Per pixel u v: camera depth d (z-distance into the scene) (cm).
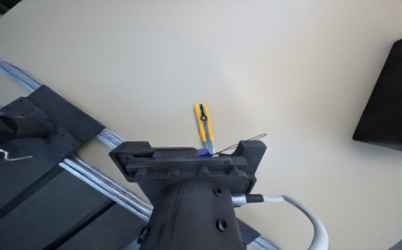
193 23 34.0
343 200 39.2
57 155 30.6
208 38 34.4
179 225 6.2
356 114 37.4
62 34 33.0
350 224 39.8
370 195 39.4
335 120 37.3
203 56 34.7
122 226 115.8
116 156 9.1
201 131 34.5
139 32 33.7
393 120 30.7
